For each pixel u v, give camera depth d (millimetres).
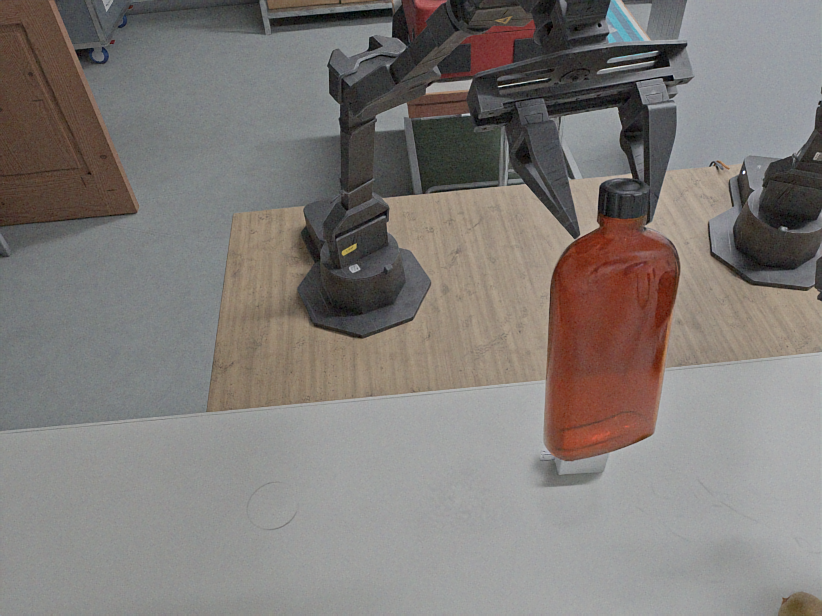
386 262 1040
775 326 1021
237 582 739
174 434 877
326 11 3637
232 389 989
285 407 899
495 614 703
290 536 773
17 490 830
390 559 749
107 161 2465
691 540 746
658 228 1188
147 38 3763
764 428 839
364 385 983
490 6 530
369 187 955
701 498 780
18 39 2120
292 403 967
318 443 857
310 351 1032
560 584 721
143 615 718
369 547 760
